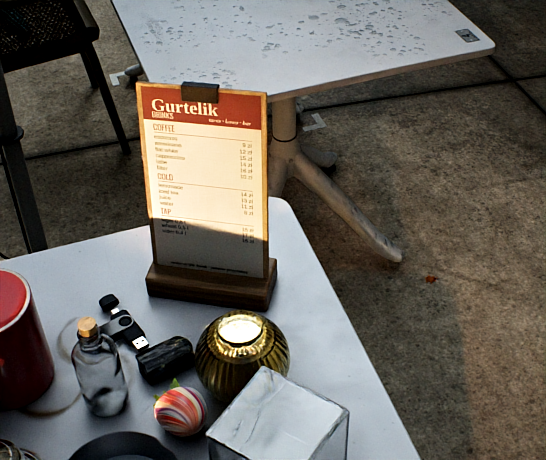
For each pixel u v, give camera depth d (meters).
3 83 1.603
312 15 1.937
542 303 2.262
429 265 2.383
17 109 3.028
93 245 0.889
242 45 1.844
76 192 2.665
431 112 2.928
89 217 2.576
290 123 2.206
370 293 2.312
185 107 0.724
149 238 0.894
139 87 0.723
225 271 0.818
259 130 0.722
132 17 1.961
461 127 2.860
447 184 2.640
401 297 2.298
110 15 3.525
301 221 2.533
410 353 2.155
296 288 0.835
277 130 2.222
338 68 1.764
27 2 2.287
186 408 0.684
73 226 2.548
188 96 0.714
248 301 0.806
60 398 0.744
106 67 3.212
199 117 0.727
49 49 2.473
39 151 2.833
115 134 2.886
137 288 0.841
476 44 1.829
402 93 3.018
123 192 2.657
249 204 0.768
